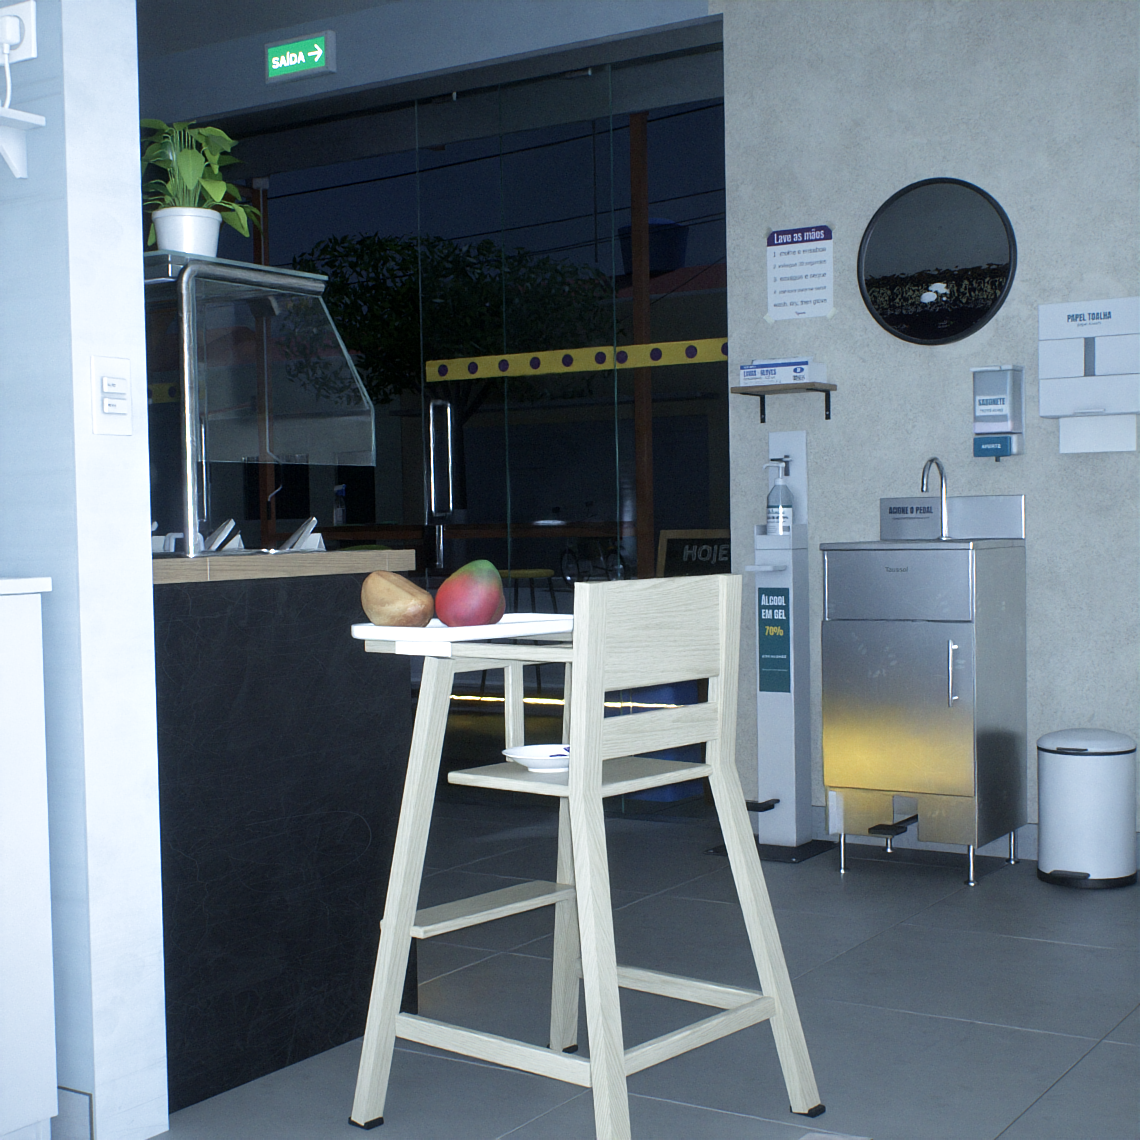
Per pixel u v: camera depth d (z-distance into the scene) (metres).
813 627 4.996
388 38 5.735
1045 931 3.874
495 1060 2.524
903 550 4.398
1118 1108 2.713
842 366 4.907
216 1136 2.664
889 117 4.794
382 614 2.677
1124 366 4.352
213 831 2.843
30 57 2.519
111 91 2.578
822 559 4.970
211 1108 2.793
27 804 2.509
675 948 3.781
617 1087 2.383
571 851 2.955
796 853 4.797
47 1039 2.544
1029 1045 3.044
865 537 4.894
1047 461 4.600
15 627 2.488
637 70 5.482
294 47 5.906
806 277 4.952
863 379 4.874
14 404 2.586
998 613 4.450
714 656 2.669
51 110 2.511
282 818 2.983
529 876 4.580
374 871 3.195
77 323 2.528
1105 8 4.458
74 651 2.540
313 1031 3.056
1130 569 4.495
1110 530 4.518
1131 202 4.447
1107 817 4.291
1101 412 4.390
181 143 3.026
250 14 5.818
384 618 2.676
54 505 2.548
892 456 4.838
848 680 4.481
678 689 5.746
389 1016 2.680
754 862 2.713
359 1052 3.076
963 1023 3.184
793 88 4.947
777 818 4.911
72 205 2.518
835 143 4.885
